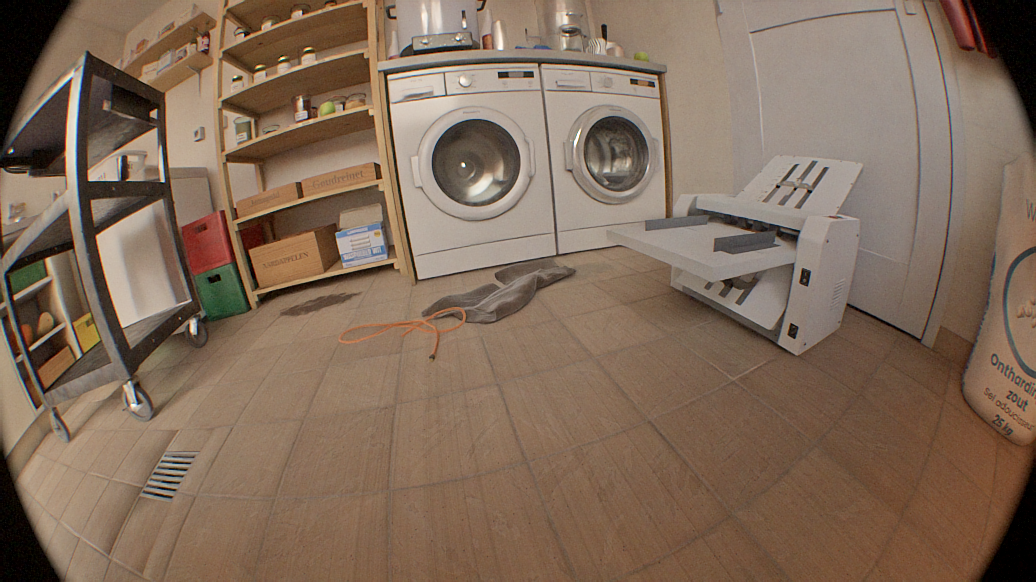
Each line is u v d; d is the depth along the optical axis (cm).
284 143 117.5
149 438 36.5
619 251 139.2
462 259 126.5
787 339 51.7
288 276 124.1
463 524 32.1
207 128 110.5
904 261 42.1
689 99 109.5
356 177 118.6
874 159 44.3
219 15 61.4
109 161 55.7
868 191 49.6
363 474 39.4
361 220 135.7
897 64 23.5
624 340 68.7
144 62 59.2
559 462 40.4
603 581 23.6
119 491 19.2
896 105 30.3
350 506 33.7
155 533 17.2
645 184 131.5
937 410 20.8
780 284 55.9
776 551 20.0
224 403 53.8
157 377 62.9
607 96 117.3
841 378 40.7
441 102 102.5
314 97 129.5
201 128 106.3
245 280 115.3
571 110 116.2
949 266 26.9
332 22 94.8
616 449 41.0
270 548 24.6
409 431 48.3
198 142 111.0
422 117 102.7
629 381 55.2
